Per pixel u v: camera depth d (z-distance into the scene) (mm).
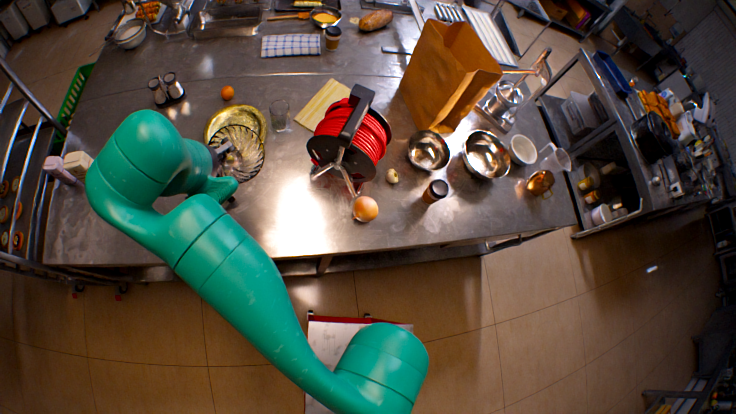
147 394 1176
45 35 1659
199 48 1003
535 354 1767
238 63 1014
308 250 853
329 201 916
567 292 1988
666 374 1990
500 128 1171
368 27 1153
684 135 1836
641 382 1882
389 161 1008
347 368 254
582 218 2039
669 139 1318
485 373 1657
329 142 717
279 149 935
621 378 1849
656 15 3149
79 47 1730
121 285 1271
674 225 2786
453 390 1583
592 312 1988
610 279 2146
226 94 915
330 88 1046
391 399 229
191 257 192
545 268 2008
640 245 2412
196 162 303
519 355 1742
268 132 946
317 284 1636
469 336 1719
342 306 1626
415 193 990
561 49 3257
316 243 865
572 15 3207
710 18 2492
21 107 523
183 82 941
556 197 1143
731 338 1500
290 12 1168
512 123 1164
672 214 2690
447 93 849
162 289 1411
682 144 1915
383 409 223
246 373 1382
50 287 1161
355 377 242
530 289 1922
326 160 807
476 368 1658
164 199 796
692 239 2892
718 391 1052
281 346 209
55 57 1630
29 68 1506
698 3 2398
